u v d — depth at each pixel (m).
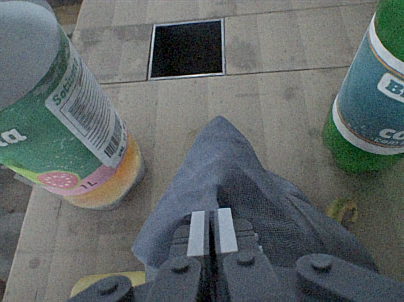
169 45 0.415
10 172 1.212
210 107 0.320
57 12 1.399
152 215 0.179
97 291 0.079
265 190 0.144
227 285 0.078
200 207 0.136
